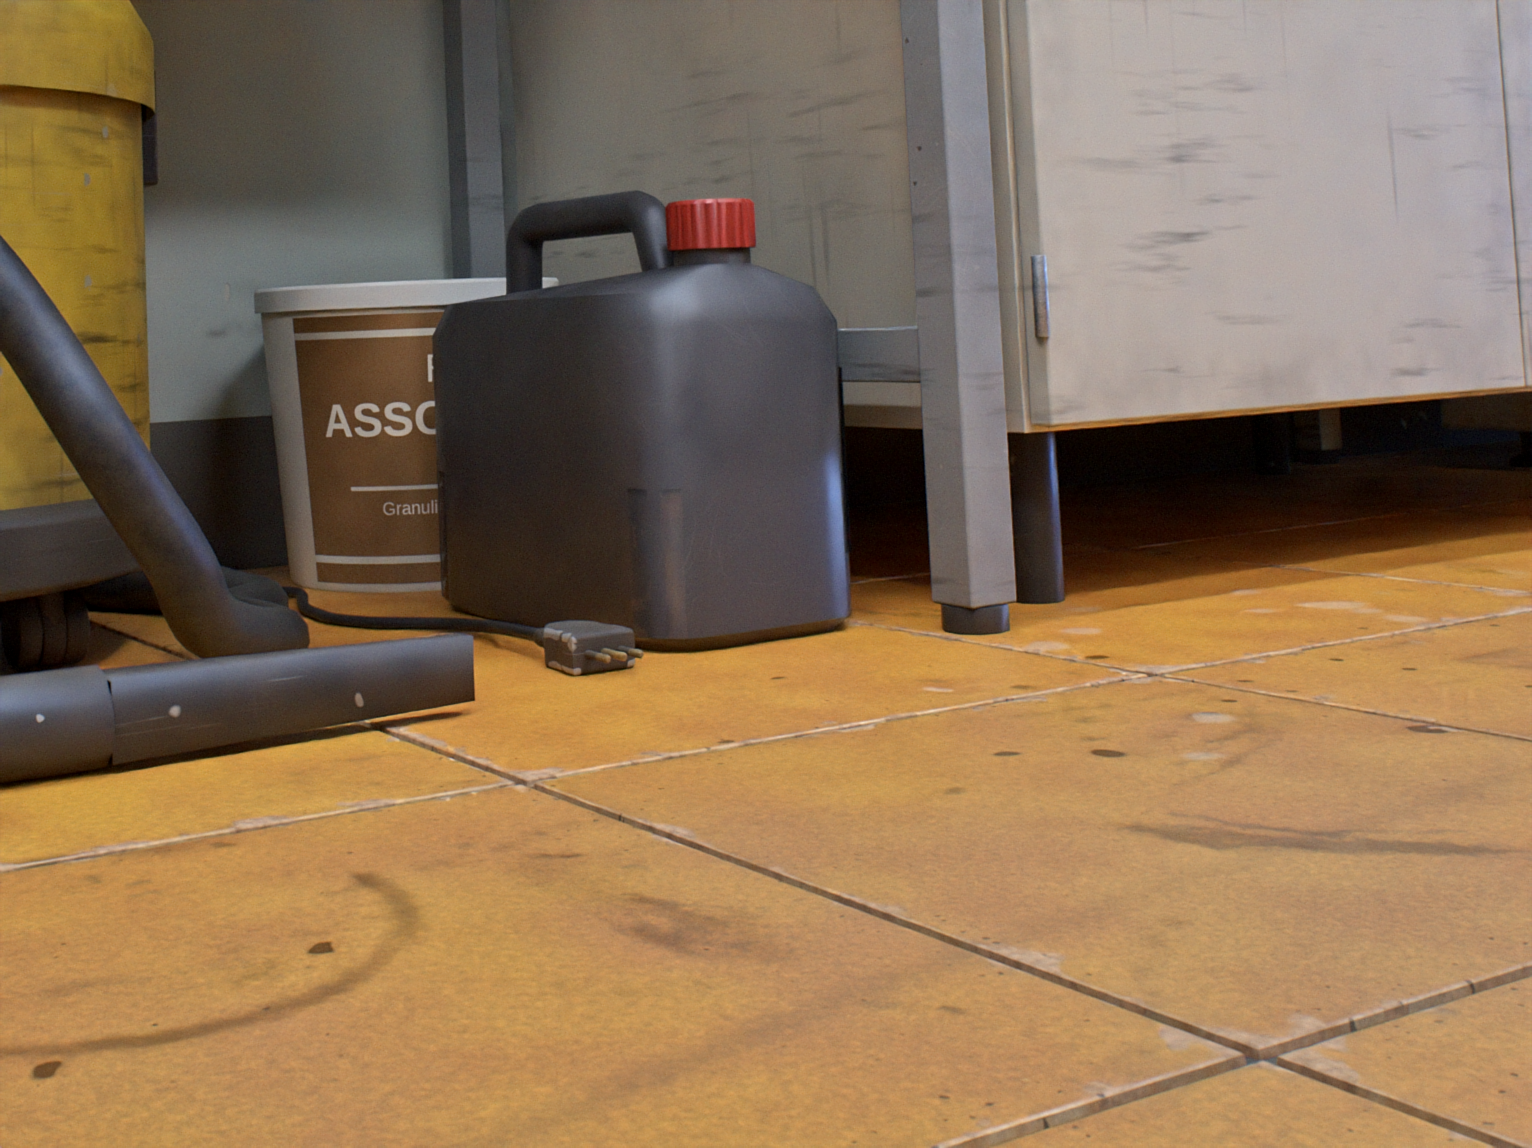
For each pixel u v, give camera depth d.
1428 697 0.828
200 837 0.682
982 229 1.049
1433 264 1.229
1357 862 0.594
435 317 1.283
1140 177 1.111
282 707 0.820
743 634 1.019
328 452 1.297
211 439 1.443
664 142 1.387
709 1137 0.414
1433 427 2.108
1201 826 0.641
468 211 1.508
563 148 1.508
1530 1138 0.397
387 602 1.240
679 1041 0.469
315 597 1.277
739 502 1.023
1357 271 1.194
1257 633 1.000
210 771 0.780
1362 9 1.216
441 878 0.616
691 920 0.563
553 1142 0.414
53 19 1.003
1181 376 1.115
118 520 0.865
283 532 1.464
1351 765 0.715
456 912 0.579
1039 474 1.130
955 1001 0.489
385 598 1.259
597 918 0.568
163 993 0.518
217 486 1.442
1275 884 0.575
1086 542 1.403
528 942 0.549
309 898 0.600
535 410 1.096
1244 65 1.160
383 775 0.761
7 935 0.575
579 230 1.174
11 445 0.974
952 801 0.686
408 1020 0.491
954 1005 0.486
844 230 1.214
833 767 0.744
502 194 1.523
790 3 1.261
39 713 0.764
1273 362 1.152
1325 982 0.492
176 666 0.813
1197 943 0.525
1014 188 1.090
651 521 1.013
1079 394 1.076
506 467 1.122
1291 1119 0.411
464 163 1.513
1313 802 0.665
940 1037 0.465
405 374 1.281
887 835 0.645
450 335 1.180
